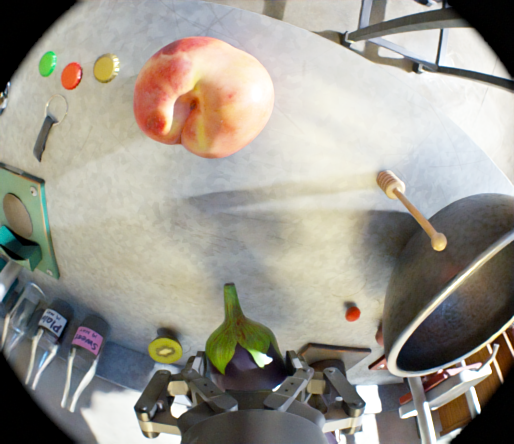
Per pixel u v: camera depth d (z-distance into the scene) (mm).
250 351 189
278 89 195
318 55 176
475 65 745
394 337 187
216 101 131
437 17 249
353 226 270
